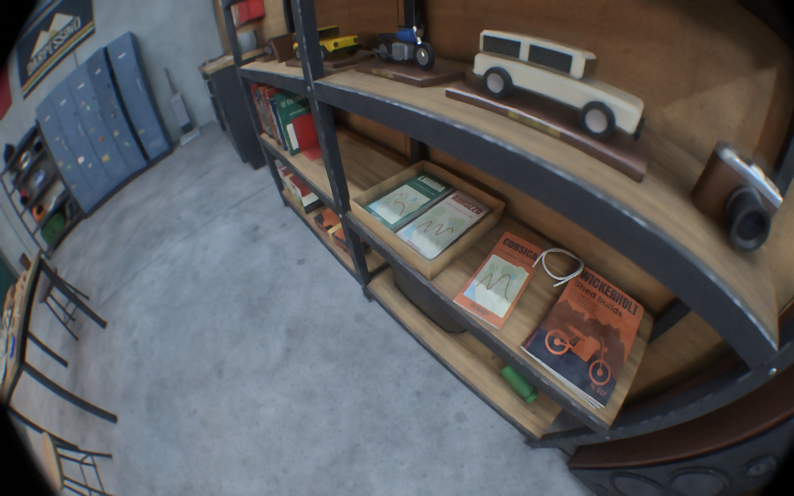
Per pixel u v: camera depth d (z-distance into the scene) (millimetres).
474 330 532
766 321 80
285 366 924
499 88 305
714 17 110
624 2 235
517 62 275
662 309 466
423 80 384
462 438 736
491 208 718
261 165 1939
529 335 495
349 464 679
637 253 193
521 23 413
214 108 2226
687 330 411
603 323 472
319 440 734
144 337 934
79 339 799
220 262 1292
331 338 1013
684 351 428
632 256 199
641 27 243
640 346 433
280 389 858
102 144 1636
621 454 390
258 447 687
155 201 1797
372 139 1092
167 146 2395
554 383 420
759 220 104
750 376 85
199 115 2853
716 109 207
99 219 1746
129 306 1053
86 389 591
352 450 716
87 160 1527
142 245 1413
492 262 617
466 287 575
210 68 1225
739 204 126
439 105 334
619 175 223
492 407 728
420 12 534
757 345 83
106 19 926
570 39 363
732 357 235
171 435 630
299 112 930
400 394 859
